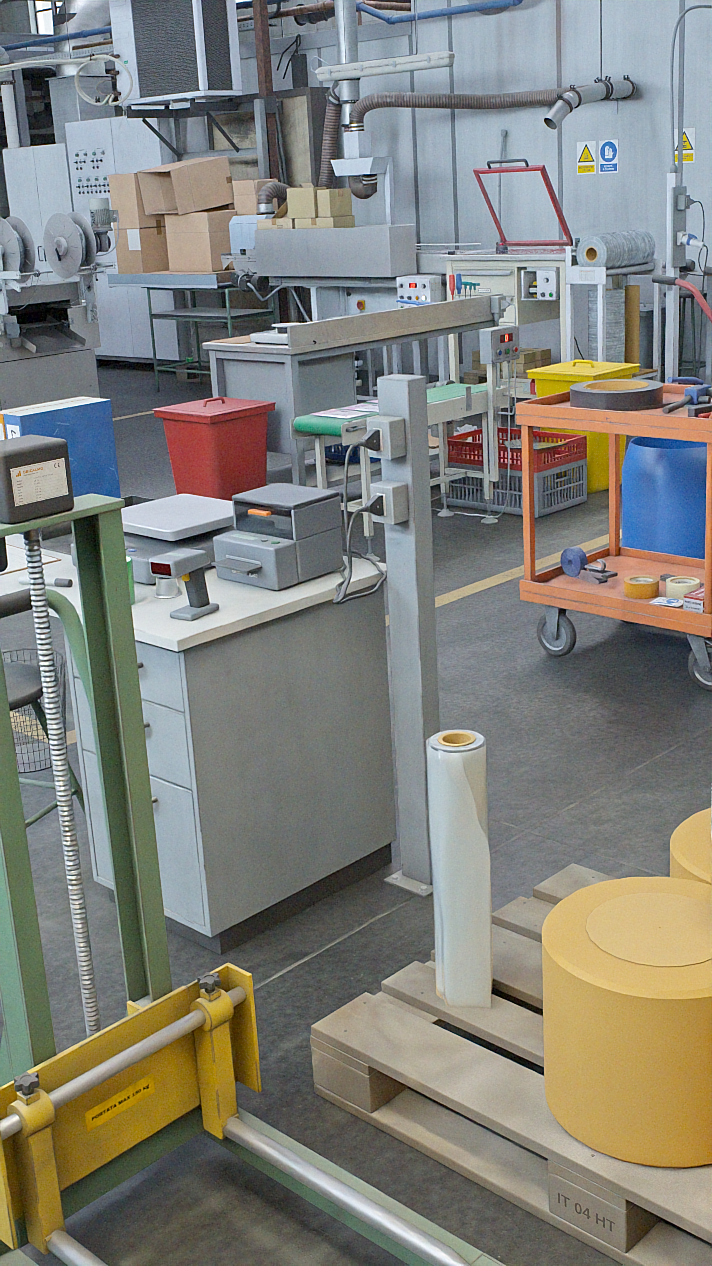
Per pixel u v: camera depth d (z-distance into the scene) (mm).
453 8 10429
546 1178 2322
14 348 8897
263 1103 2587
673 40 8359
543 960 2227
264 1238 2257
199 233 10991
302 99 11437
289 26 18641
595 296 8610
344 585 3013
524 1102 2318
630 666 4710
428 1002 2612
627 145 9960
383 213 11657
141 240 11359
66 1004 2938
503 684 4613
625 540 5322
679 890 2330
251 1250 2233
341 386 6920
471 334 11344
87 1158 2175
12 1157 2069
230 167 12204
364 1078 2489
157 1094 2259
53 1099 2055
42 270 13557
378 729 3326
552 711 4362
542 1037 2488
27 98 18718
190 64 10983
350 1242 2238
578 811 3679
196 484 6610
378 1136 2481
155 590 3163
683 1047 2071
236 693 2977
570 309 8612
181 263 11224
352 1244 2233
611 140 10034
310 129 11438
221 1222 2297
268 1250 2231
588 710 4353
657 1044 2074
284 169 11671
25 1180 2065
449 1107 2349
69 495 1958
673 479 5092
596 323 8654
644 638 4978
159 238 11482
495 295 7469
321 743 3193
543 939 2222
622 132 9961
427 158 11202
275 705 3067
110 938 3187
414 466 3033
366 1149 2449
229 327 10809
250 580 3141
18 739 4382
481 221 10995
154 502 3499
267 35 11122
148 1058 2231
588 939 2198
